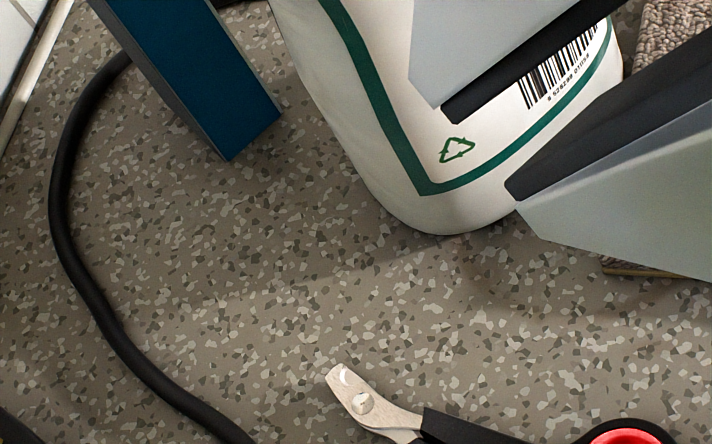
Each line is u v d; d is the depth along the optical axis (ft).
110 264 1.573
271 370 1.432
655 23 1.445
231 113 1.548
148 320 1.516
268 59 1.648
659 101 0.288
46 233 1.629
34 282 1.598
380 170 1.344
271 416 1.404
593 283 1.357
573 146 0.323
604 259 1.332
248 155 1.584
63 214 1.615
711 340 1.286
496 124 1.303
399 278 1.435
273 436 1.392
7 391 1.533
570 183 0.321
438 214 1.386
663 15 1.447
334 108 1.281
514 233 1.416
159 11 1.409
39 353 1.544
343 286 1.453
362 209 1.494
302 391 1.407
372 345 1.406
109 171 1.644
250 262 1.509
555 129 1.366
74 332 1.542
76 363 1.520
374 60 1.196
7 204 1.674
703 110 0.272
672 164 0.270
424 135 1.275
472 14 0.298
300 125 1.581
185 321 1.499
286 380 1.420
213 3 1.705
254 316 1.472
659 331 1.309
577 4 0.287
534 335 1.351
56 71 1.760
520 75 0.321
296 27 1.207
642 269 1.330
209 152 1.606
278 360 1.435
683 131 0.268
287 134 1.581
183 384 1.459
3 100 1.767
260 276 1.495
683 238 0.289
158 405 1.457
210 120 1.535
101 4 1.394
